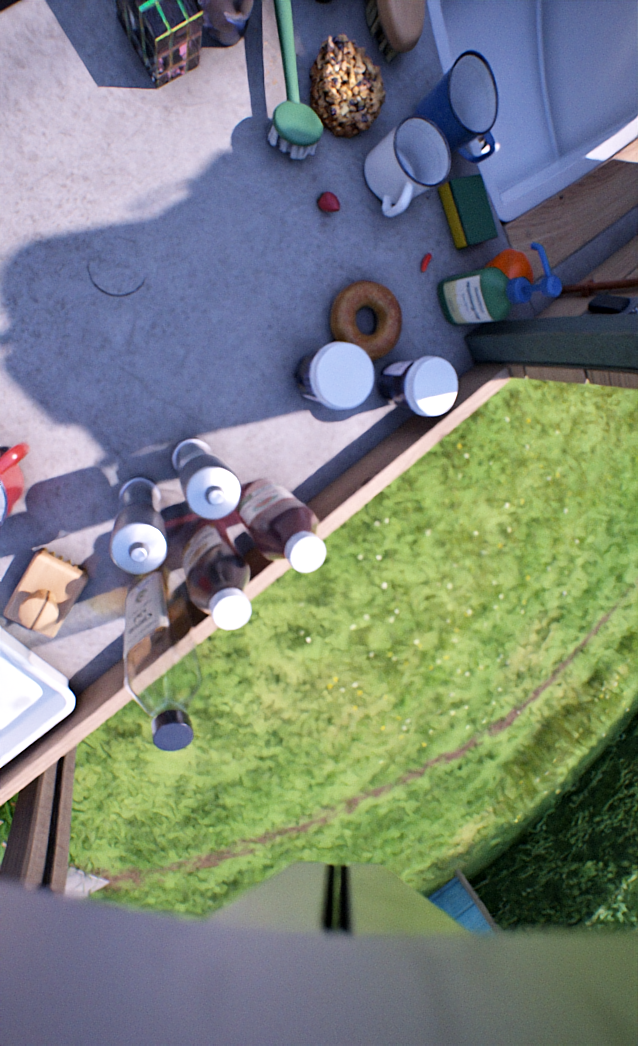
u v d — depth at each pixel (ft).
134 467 1.529
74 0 0.949
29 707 1.660
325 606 7.228
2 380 1.230
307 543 1.224
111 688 1.632
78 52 0.980
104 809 6.900
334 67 1.144
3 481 1.148
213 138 1.198
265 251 1.428
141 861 7.692
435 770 11.098
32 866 1.384
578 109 2.181
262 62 1.153
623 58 1.932
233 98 1.166
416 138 1.323
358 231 1.528
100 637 1.705
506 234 1.799
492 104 1.295
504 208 1.767
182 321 1.412
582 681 13.386
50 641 1.616
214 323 1.459
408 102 1.382
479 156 1.466
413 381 1.523
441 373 1.553
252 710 7.385
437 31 1.347
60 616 1.487
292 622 7.135
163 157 1.166
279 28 1.066
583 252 2.026
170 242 1.291
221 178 1.265
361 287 1.522
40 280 1.169
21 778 1.527
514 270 1.619
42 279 1.170
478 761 12.267
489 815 14.794
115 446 1.474
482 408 7.074
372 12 1.189
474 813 14.019
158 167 1.174
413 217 1.588
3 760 1.548
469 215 1.574
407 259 1.652
